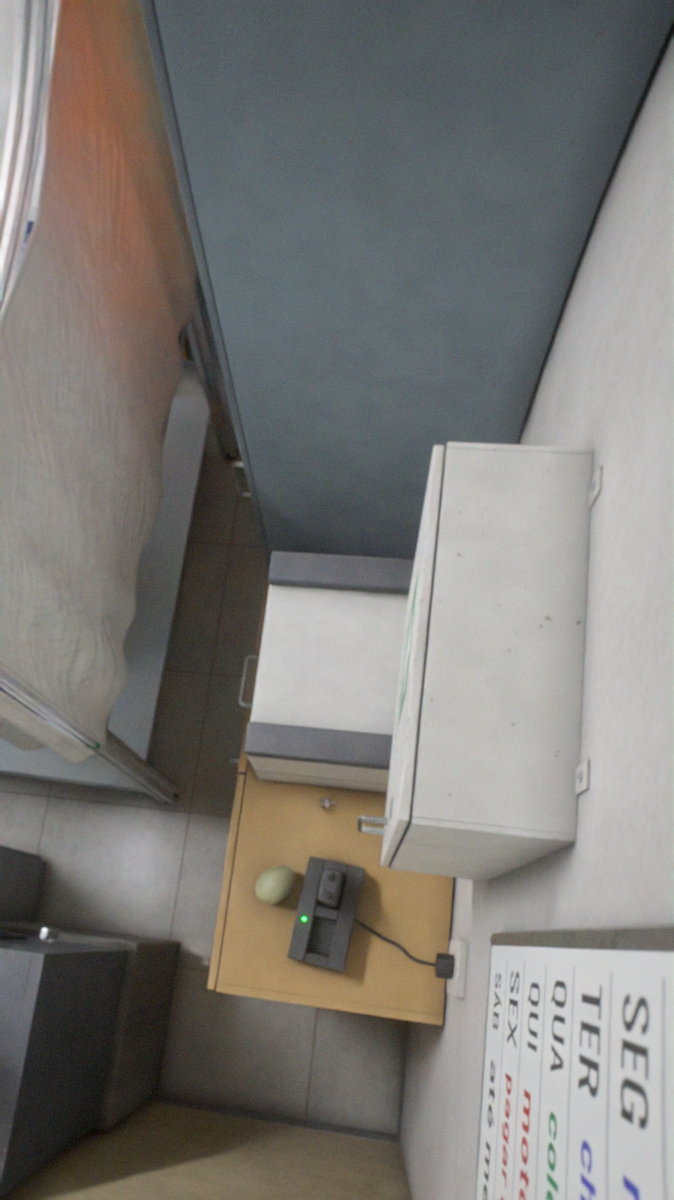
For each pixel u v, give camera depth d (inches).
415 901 53.38
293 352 40.39
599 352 28.19
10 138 42.75
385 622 50.52
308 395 43.44
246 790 56.55
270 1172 62.84
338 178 31.12
